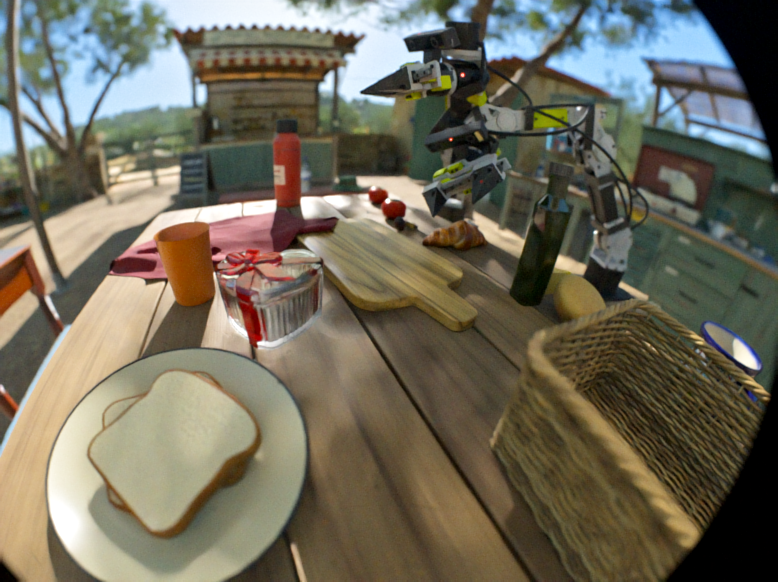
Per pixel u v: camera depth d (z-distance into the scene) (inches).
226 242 20.73
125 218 136.30
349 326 13.13
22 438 5.46
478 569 4.21
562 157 76.60
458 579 4.08
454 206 35.23
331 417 8.71
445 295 14.40
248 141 181.52
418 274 16.44
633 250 46.81
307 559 4.72
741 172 24.40
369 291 14.61
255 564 4.03
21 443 5.29
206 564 3.95
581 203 60.45
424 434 8.08
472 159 18.81
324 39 156.12
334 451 7.59
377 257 18.40
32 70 105.12
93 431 6.46
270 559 4.64
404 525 5.52
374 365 10.92
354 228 23.48
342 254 18.67
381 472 6.96
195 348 10.09
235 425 6.92
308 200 35.19
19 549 2.55
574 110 15.82
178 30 122.46
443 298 14.13
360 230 23.07
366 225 24.30
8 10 23.70
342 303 14.83
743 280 22.10
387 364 11.39
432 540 5.08
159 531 4.06
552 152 75.69
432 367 10.79
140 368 8.97
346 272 16.42
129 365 8.85
